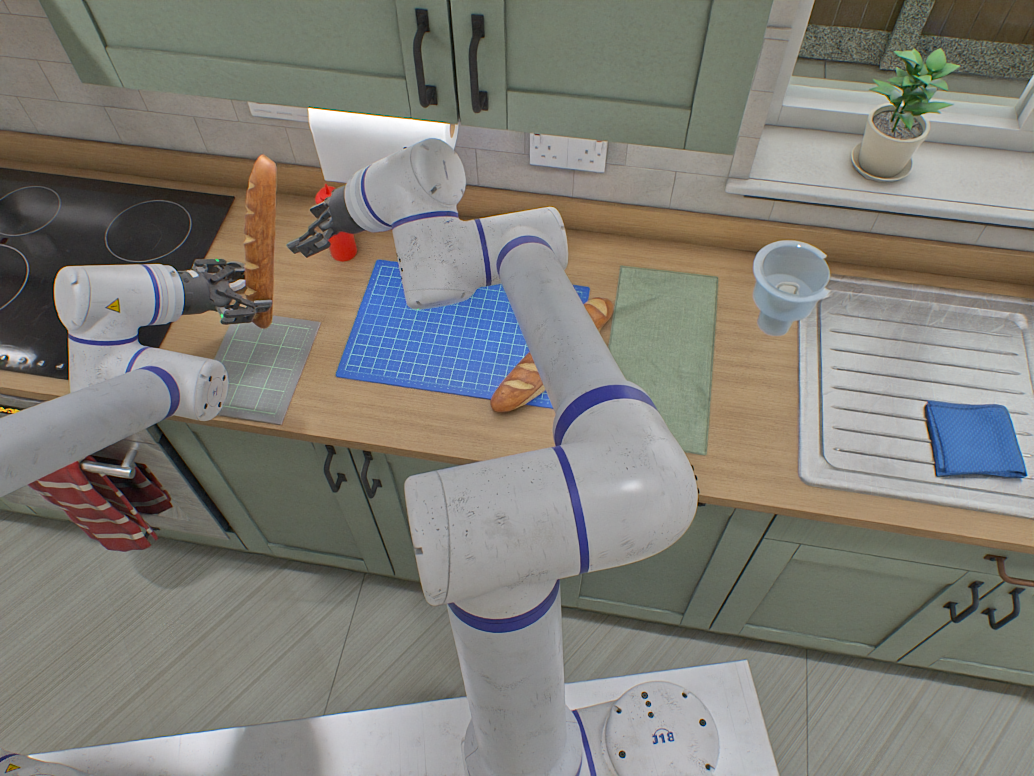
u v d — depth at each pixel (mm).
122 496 1854
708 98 1117
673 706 1177
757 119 1503
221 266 1515
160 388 1244
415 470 1637
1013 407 1546
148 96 1718
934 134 1655
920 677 2153
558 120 1191
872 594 1737
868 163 1600
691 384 1577
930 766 2038
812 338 1630
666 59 1088
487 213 1804
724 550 1671
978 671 1977
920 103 1496
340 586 2305
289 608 2272
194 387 1293
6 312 1685
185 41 1202
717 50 1057
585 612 2257
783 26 1357
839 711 2110
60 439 1038
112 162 1882
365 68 1185
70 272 1270
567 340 948
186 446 1719
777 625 1982
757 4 998
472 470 753
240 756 1412
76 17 1192
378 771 1397
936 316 1664
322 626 2244
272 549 2156
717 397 1561
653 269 1734
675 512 743
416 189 1185
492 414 1547
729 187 1617
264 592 2298
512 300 1103
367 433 1528
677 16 1036
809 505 1439
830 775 2030
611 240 1781
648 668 2174
